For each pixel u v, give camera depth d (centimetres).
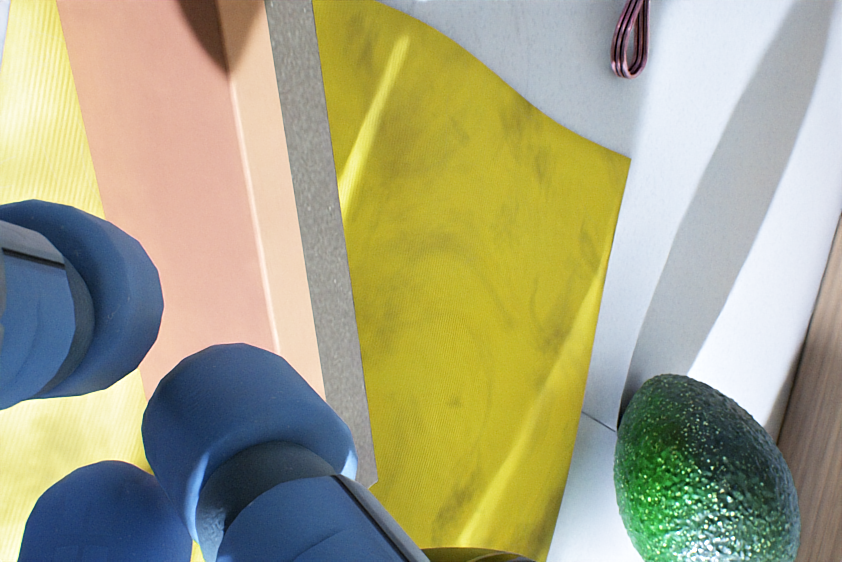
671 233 49.4
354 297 32.5
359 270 32.5
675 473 43.5
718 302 55.0
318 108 22.7
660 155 47.2
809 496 63.3
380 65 31.7
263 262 22.2
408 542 12.3
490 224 37.5
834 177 66.1
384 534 12.3
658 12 44.9
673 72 46.9
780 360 63.8
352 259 32.2
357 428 25.4
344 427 14.8
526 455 42.0
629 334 47.7
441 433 37.3
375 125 31.9
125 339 13.6
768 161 57.2
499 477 40.8
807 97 60.2
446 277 36.1
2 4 22.4
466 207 36.3
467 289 37.1
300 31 21.9
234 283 22.9
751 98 54.1
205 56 20.9
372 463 26.1
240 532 12.6
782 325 63.1
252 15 20.8
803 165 61.5
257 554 12.2
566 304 42.6
